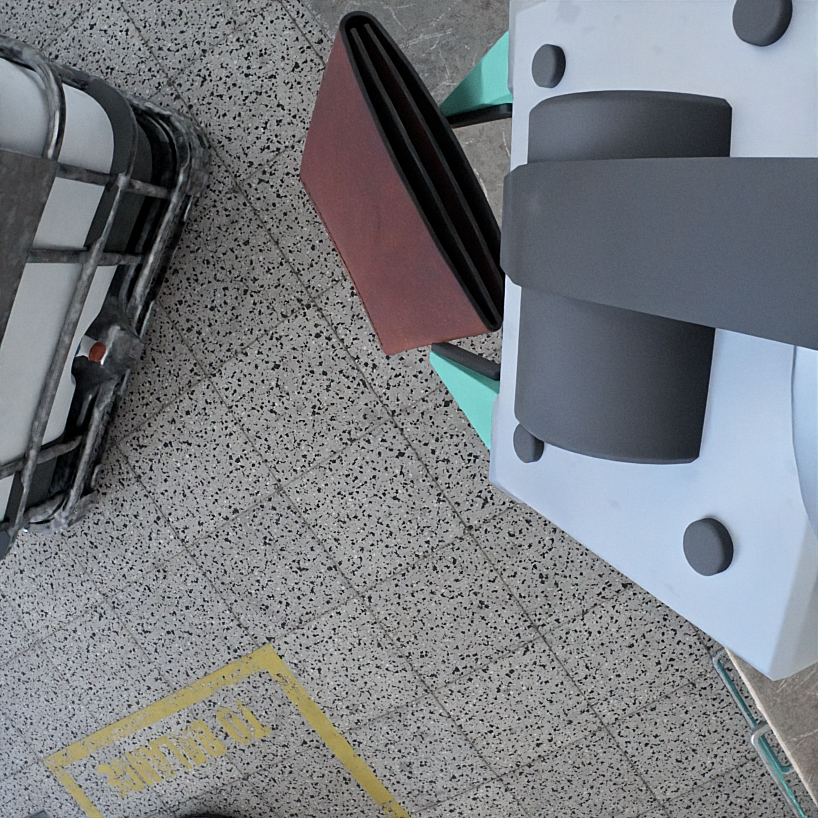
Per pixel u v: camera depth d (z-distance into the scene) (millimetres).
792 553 58
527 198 71
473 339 1392
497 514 1439
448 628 1490
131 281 1335
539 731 1506
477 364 145
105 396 1397
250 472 1489
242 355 1452
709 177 50
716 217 50
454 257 138
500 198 493
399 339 199
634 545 79
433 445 1433
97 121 1031
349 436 1451
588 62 79
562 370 71
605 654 1459
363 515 1473
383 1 480
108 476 1535
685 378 66
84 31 1387
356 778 1581
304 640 1537
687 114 60
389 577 1488
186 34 1364
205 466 1500
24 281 993
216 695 1591
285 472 1479
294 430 1463
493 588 1464
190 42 1366
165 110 1279
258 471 1487
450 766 1546
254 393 1461
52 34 1396
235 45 1356
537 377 74
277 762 1602
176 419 1492
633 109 61
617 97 61
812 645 60
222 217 1414
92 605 1596
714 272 51
